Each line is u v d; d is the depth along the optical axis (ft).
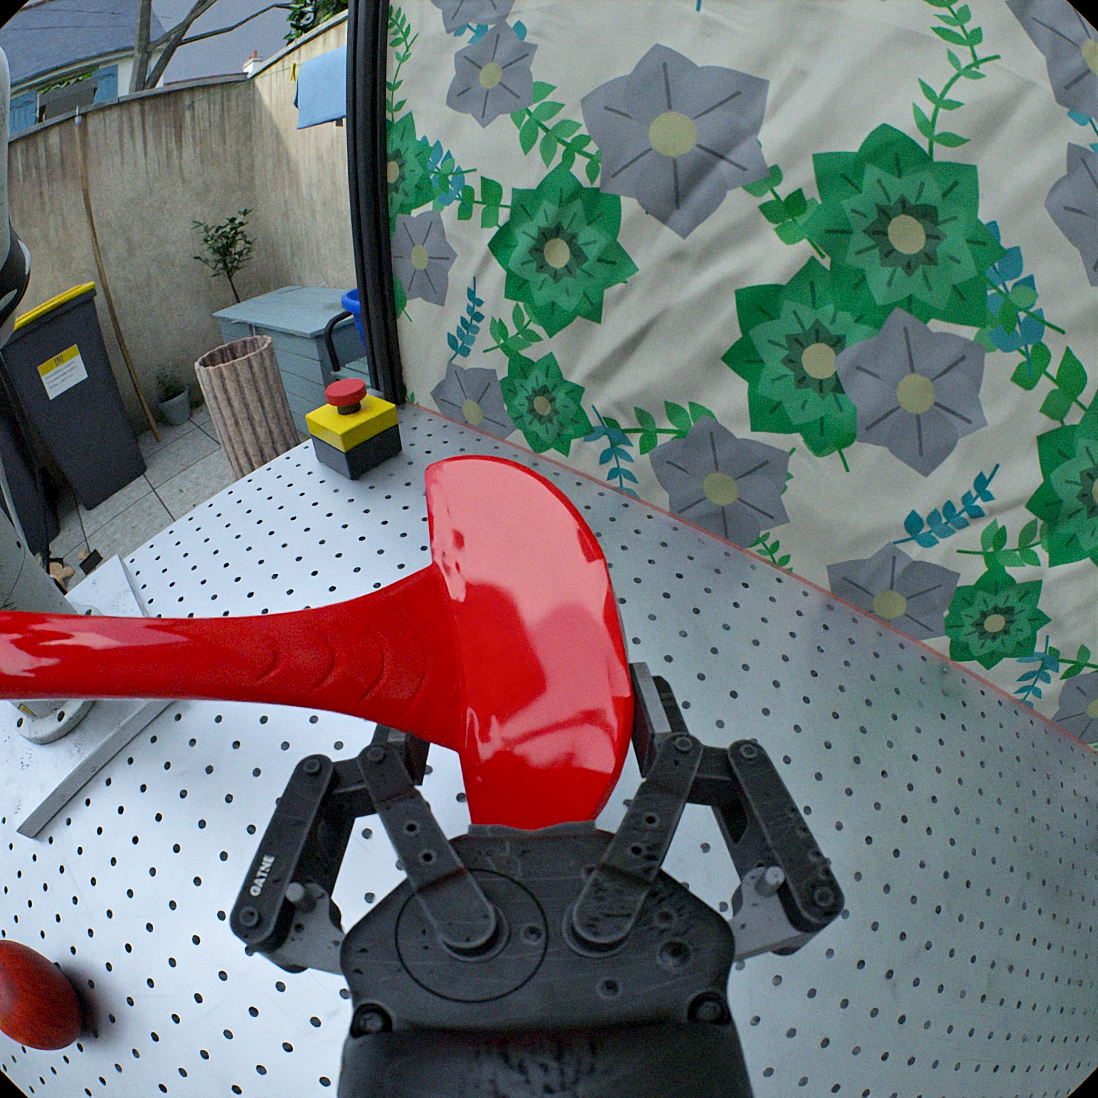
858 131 0.470
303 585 1.037
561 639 0.487
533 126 0.808
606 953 0.214
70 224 3.165
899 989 0.397
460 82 0.791
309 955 0.208
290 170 5.065
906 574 0.925
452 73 0.779
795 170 0.597
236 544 1.121
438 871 0.257
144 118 3.058
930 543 0.844
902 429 0.768
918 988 0.384
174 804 0.606
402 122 0.951
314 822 0.301
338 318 4.058
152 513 4.691
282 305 5.314
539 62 0.676
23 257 0.329
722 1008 0.172
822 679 0.919
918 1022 0.327
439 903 0.228
